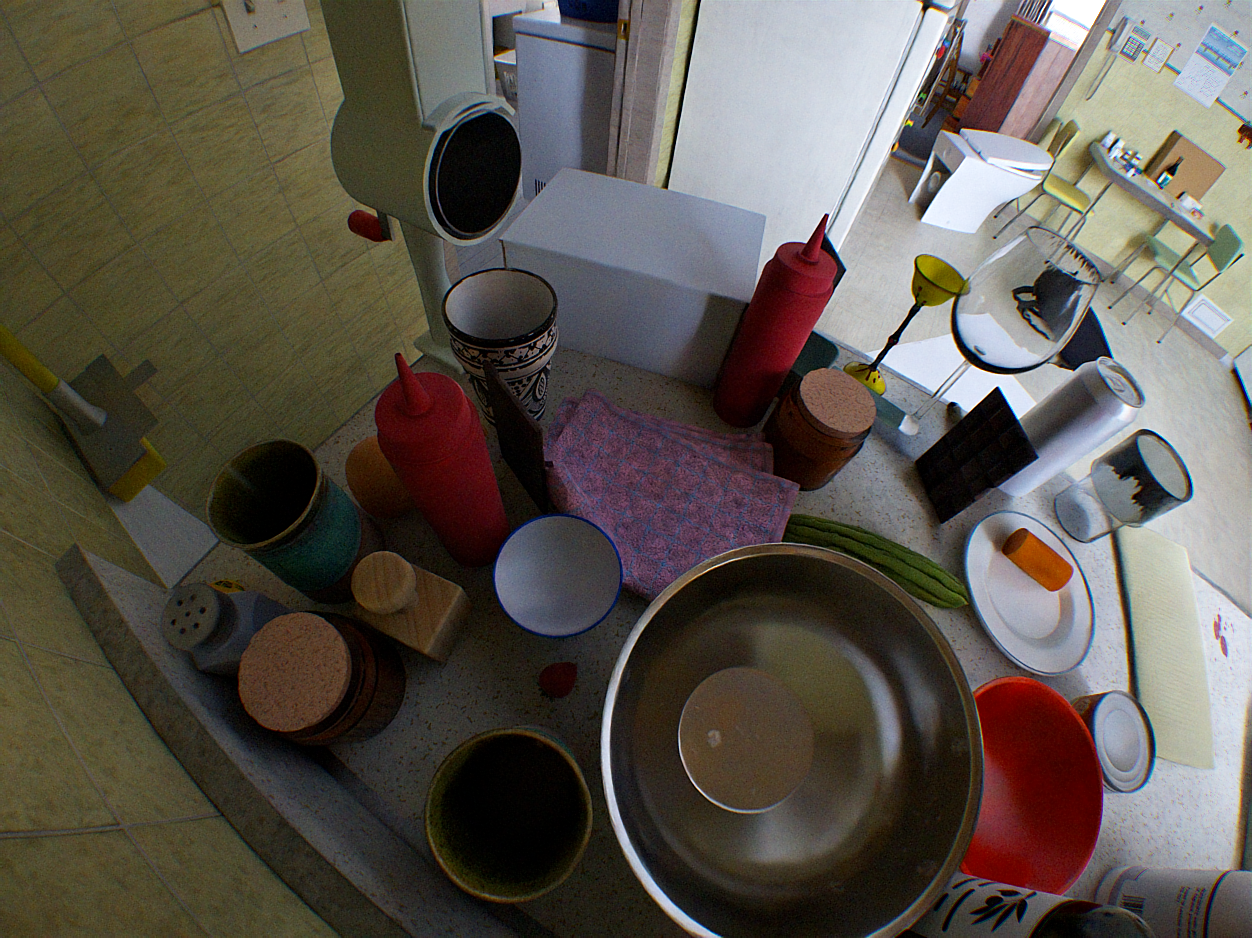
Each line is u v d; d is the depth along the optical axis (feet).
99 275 1.484
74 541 0.898
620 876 0.838
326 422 3.114
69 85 1.029
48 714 0.433
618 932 0.779
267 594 1.078
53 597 0.651
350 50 0.717
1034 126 7.750
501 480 1.296
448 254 3.230
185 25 1.235
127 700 0.620
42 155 1.078
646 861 0.651
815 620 1.032
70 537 0.894
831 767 0.936
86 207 1.312
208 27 1.308
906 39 3.137
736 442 1.349
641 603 1.146
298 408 2.836
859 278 6.997
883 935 0.555
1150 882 0.652
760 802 0.921
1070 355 6.126
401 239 2.843
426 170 0.810
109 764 0.464
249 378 2.412
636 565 1.135
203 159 1.614
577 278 1.312
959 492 1.239
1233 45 3.992
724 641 1.061
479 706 0.997
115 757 0.486
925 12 2.907
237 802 0.586
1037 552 1.149
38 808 0.309
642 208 1.410
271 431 2.731
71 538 0.895
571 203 1.398
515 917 0.777
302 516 0.802
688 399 1.492
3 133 0.924
